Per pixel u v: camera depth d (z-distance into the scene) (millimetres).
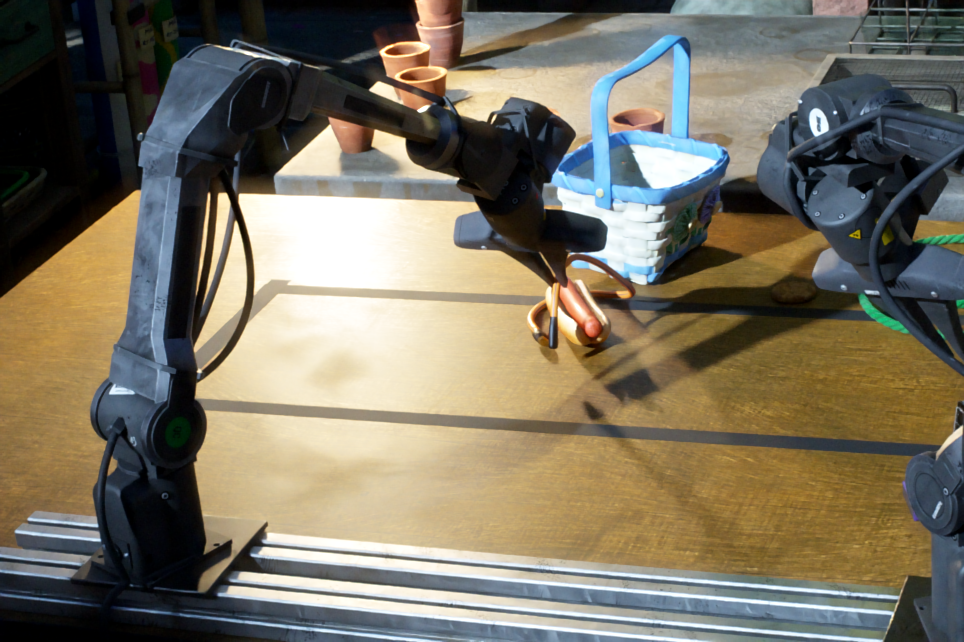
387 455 2297
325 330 2586
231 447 2344
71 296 2742
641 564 2060
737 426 2285
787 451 2228
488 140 2177
